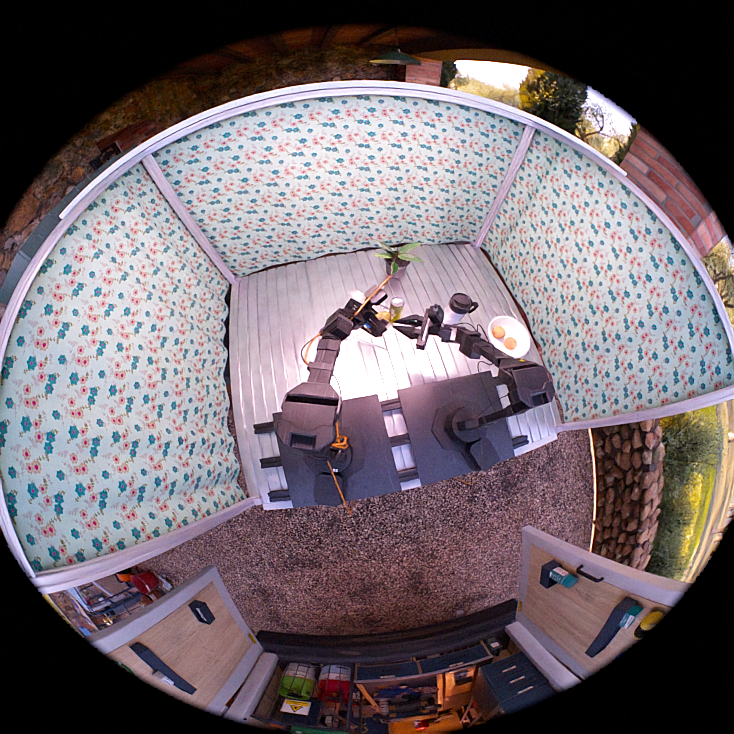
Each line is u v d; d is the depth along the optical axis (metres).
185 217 0.566
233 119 0.266
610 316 0.502
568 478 1.501
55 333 0.176
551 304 0.786
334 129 0.409
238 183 0.547
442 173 0.638
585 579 0.379
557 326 0.779
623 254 0.350
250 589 1.289
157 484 0.395
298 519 1.504
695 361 0.188
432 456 0.778
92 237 0.218
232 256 0.902
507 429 0.794
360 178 0.659
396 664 0.602
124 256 0.353
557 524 1.385
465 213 0.888
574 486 1.477
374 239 1.030
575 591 0.393
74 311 0.223
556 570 0.537
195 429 0.639
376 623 1.195
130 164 0.188
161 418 0.499
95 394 0.289
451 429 0.733
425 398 0.832
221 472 0.688
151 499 0.366
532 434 0.829
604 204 0.304
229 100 0.818
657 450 0.854
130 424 0.374
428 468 0.767
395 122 0.395
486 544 1.395
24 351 0.102
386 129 0.426
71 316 0.216
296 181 0.612
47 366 0.163
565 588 0.460
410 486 0.797
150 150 0.215
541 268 0.751
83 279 0.233
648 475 0.839
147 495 0.355
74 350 0.230
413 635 0.825
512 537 1.401
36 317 0.121
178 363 0.613
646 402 0.401
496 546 1.388
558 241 0.595
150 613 0.284
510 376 0.406
